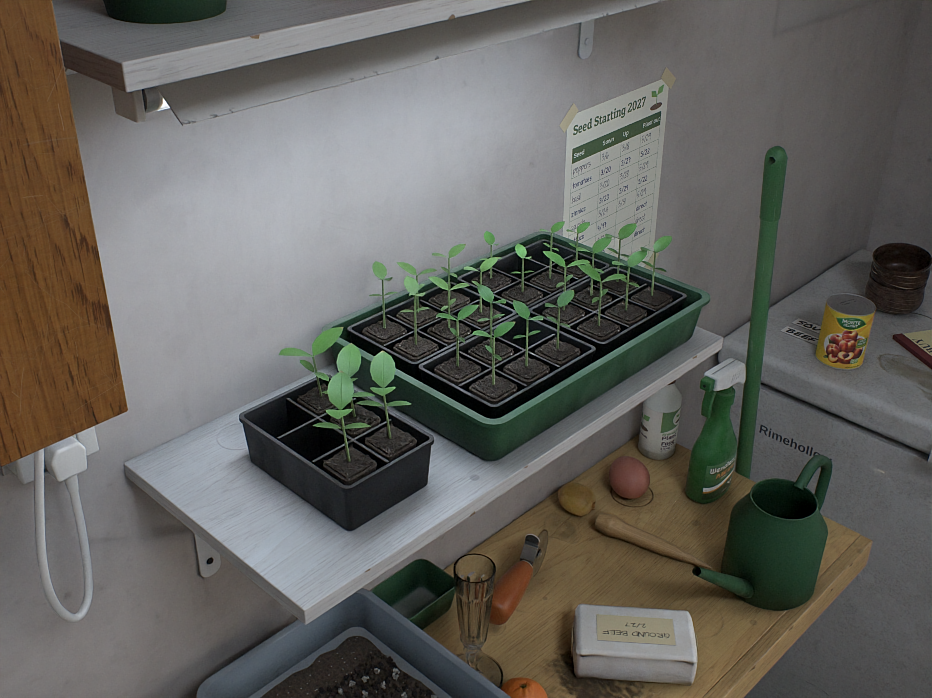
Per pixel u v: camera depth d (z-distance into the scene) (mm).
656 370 1113
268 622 1201
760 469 1824
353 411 935
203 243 939
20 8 434
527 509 1540
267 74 688
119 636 1040
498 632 1322
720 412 1490
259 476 946
